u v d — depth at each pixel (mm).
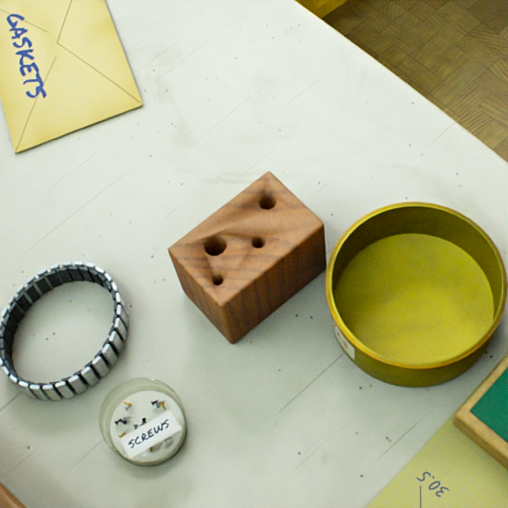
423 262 421
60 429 406
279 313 421
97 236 448
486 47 1608
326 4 1515
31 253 447
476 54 1602
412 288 416
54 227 452
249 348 415
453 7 1655
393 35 1637
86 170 465
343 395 401
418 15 1653
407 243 426
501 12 1641
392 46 1626
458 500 374
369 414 396
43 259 445
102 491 391
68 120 477
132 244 444
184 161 462
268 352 413
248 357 413
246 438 396
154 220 448
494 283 404
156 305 428
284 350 413
